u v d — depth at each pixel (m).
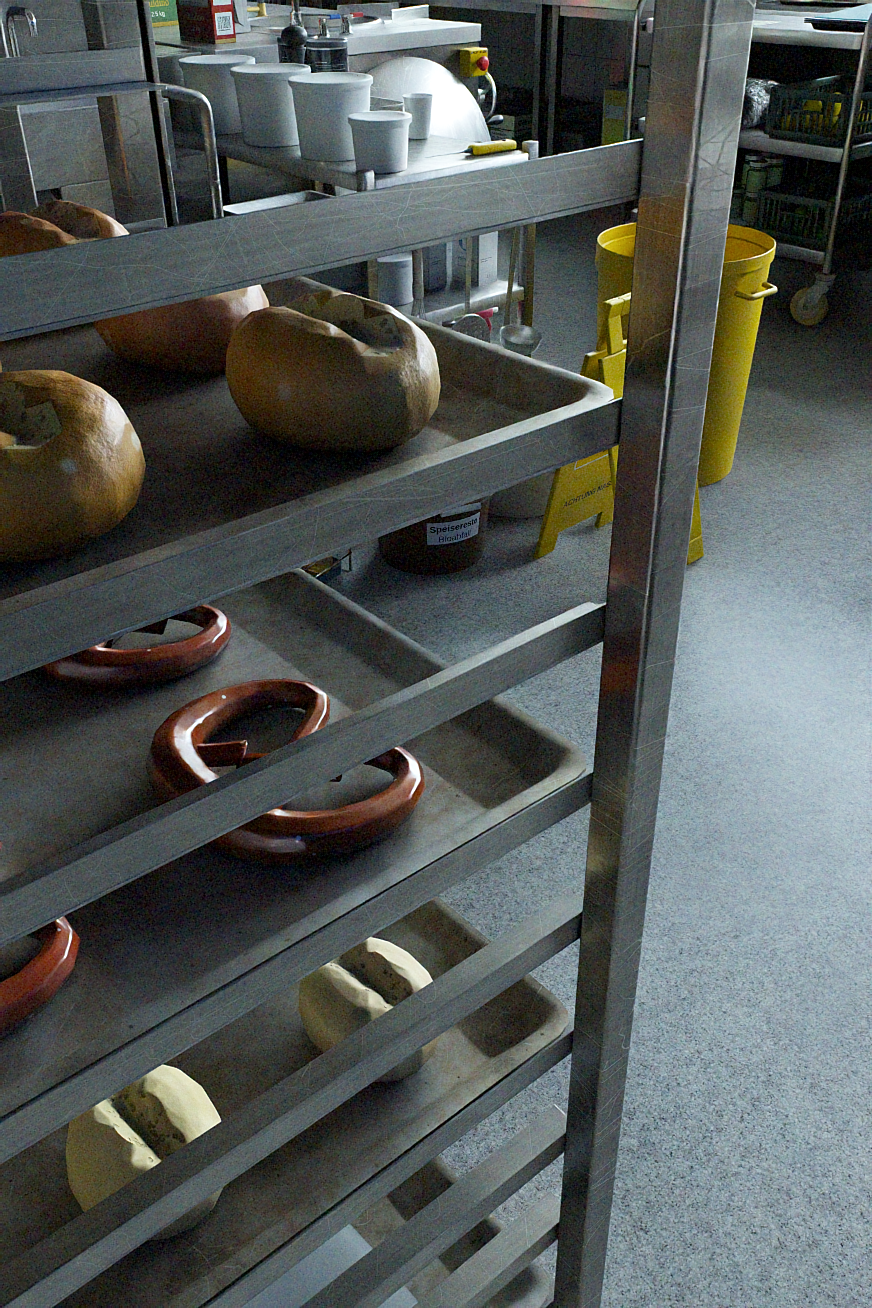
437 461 0.422
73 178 2.613
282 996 0.719
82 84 0.676
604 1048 0.653
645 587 0.492
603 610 0.519
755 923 1.671
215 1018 0.463
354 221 0.351
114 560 0.393
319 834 0.529
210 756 0.589
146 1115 0.599
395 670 0.670
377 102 2.964
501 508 2.762
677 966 1.606
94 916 0.517
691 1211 1.311
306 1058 0.680
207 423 0.494
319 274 2.858
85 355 0.570
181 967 0.491
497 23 6.358
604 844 0.581
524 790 0.583
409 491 0.412
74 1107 0.433
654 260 0.427
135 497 0.398
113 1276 0.576
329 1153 0.629
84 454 0.373
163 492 0.437
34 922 0.384
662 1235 1.288
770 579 2.503
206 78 2.847
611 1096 0.685
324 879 0.534
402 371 0.441
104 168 2.648
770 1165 1.356
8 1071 0.449
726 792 1.914
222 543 0.369
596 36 5.891
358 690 0.660
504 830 0.541
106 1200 0.508
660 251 0.423
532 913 1.693
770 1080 1.452
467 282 2.643
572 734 2.052
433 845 0.530
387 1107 0.652
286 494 0.434
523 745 0.602
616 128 5.137
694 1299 1.230
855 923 1.669
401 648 0.671
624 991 0.638
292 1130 0.531
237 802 0.421
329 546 0.398
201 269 0.325
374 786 0.589
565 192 0.401
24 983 0.462
